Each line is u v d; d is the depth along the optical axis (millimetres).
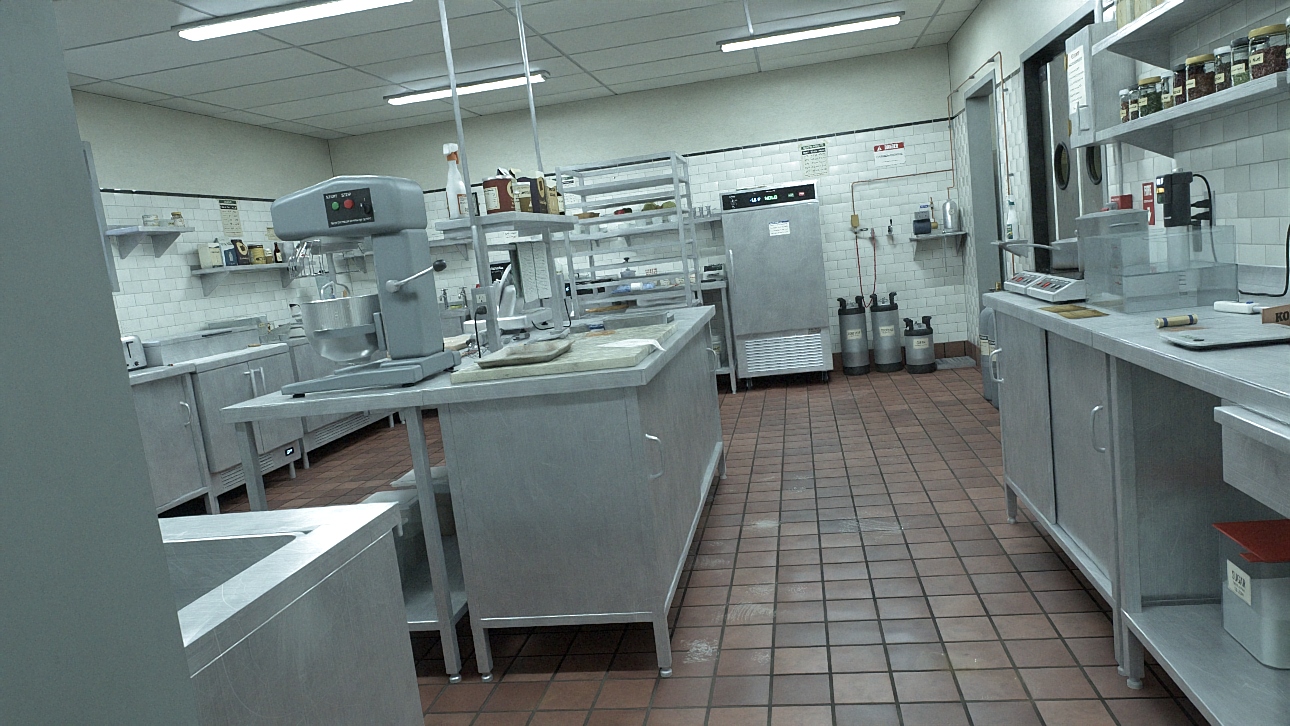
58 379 496
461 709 2436
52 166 505
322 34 4585
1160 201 2406
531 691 2490
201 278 6007
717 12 5103
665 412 2817
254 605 913
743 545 3466
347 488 5276
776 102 7139
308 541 1102
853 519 3616
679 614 2894
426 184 7754
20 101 488
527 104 7300
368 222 2563
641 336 2909
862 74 6994
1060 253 3012
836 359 7374
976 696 2189
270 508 5005
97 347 525
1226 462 1464
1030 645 2409
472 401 2448
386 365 2607
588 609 2487
